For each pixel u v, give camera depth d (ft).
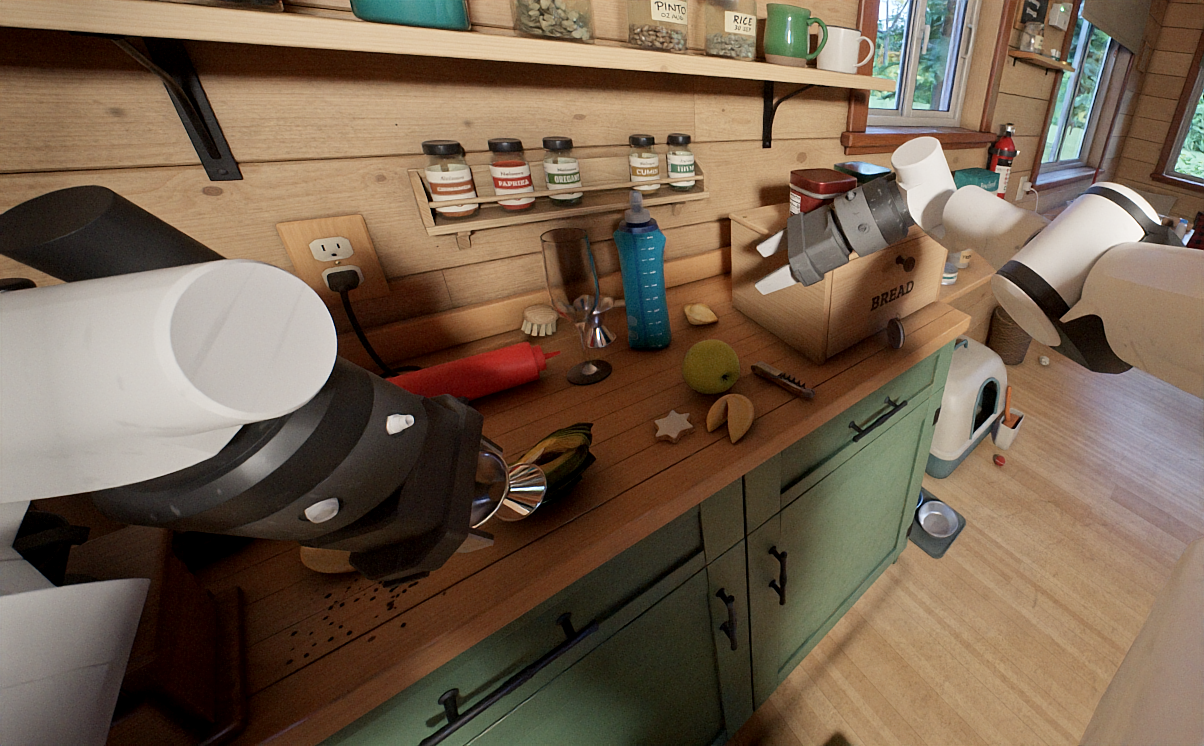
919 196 1.790
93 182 1.199
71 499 0.913
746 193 3.152
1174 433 6.672
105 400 0.406
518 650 1.329
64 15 0.809
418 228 1.844
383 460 0.723
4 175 1.090
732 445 1.783
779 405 2.037
